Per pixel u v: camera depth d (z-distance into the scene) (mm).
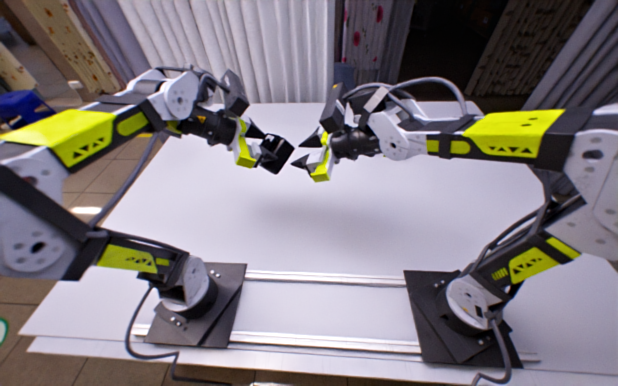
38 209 210
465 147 284
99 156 258
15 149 217
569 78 1122
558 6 2106
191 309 470
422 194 768
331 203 759
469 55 3638
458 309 437
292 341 490
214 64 1164
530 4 2109
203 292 478
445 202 742
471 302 407
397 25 2305
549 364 462
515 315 522
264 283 594
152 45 1152
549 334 495
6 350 1218
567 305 531
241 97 382
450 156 306
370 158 899
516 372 458
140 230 720
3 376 1144
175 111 352
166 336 501
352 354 487
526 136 231
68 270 246
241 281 573
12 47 5067
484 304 385
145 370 1136
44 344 526
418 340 479
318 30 1091
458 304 446
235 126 461
